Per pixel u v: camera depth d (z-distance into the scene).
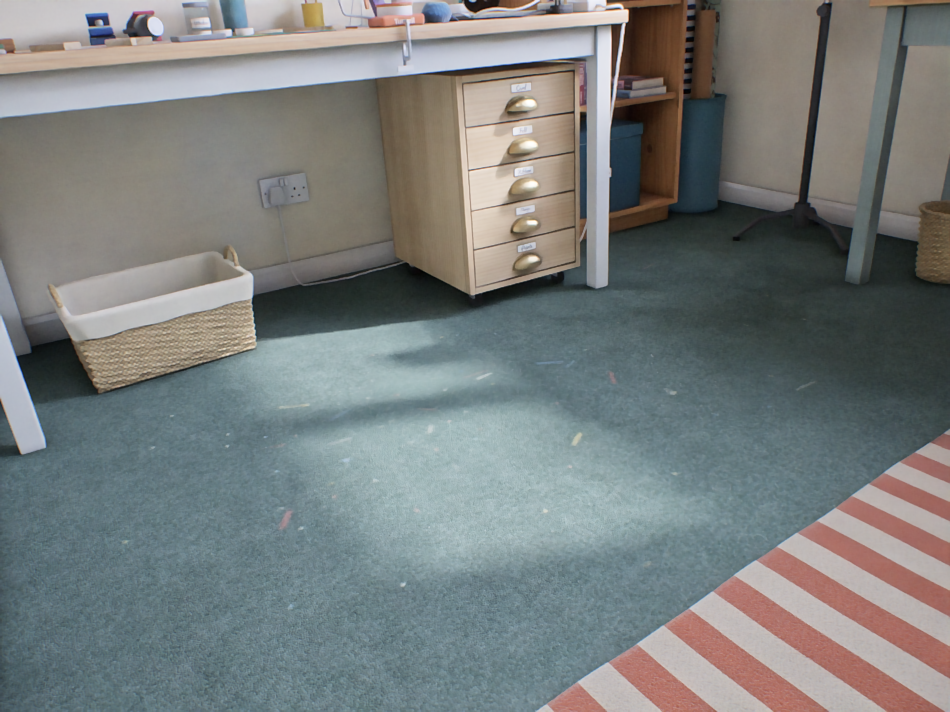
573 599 1.048
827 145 2.599
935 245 2.015
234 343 1.888
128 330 1.722
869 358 1.670
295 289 2.349
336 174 2.352
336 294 2.282
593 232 2.124
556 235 2.128
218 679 0.957
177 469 1.423
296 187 2.290
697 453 1.364
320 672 0.957
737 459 1.339
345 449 1.452
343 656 0.979
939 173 2.305
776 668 0.913
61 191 1.974
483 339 1.899
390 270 2.467
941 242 2.004
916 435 1.374
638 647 0.956
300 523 1.246
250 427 1.555
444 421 1.529
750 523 1.175
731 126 2.923
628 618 1.009
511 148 1.945
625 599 1.042
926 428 1.394
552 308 2.066
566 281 2.262
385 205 2.475
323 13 2.104
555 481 1.311
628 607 1.027
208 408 1.645
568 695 0.896
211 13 2.020
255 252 2.299
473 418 1.533
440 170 1.998
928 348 1.698
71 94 1.359
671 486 1.277
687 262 2.355
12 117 1.865
